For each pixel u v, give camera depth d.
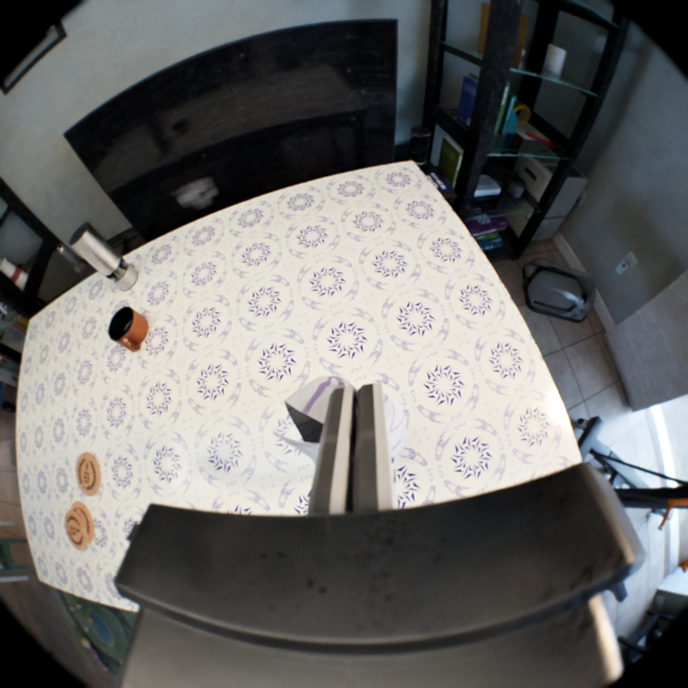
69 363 0.515
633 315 0.973
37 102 0.315
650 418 1.020
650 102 0.404
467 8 0.477
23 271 0.724
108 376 0.491
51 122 0.429
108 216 0.951
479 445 0.401
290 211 0.616
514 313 0.480
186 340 0.507
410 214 0.587
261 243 0.584
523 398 0.421
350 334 0.487
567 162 0.799
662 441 0.945
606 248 1.101
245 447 0.426
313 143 0.746
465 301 0.496
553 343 1.261
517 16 0.291
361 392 0.099
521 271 1.436
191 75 0.432
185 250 0.602
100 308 0.567
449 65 0.738
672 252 0.670
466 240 0.551
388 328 0.486
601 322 1.278
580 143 0.696
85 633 0.633
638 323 0.947
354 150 0.802
